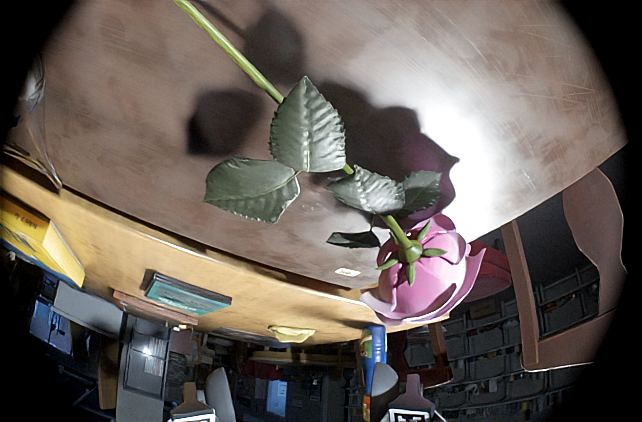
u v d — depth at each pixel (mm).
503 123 144
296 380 6709
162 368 1521
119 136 169
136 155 187
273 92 123
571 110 121
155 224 276
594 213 308
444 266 184
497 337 3111
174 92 142
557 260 2159
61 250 326
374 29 111
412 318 175
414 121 154
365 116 155
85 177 211
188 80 136
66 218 268
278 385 9800
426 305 179
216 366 6453
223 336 931
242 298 443
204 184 214
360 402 4631
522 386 2384
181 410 83
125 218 279
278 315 527
